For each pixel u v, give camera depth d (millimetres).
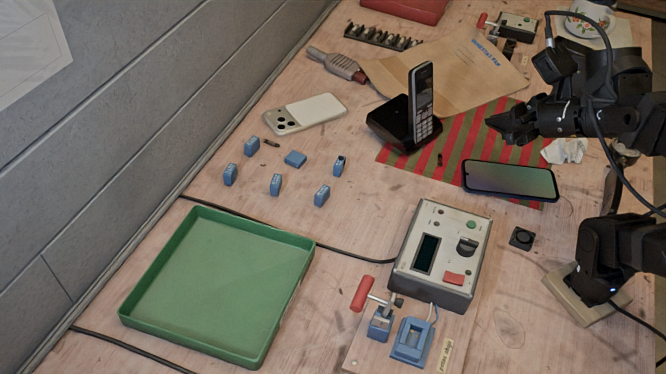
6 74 477
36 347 659
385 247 804
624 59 628
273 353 679
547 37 691
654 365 709
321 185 878
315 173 896
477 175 905
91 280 717
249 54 942
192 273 744
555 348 715
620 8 2975
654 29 2847
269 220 821
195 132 852
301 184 876
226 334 687
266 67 1034
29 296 612
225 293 727
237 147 922
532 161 954
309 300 734
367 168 913
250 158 907
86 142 612
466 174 904
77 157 606
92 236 686
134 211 760
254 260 766
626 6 2859
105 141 644
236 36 872
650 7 2815
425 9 1281
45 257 614
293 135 954
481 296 760
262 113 974
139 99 680
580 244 703
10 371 625
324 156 924
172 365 652
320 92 1042
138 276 738
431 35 1212
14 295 588
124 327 687
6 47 467
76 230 650
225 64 870
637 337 736
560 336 727
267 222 819
